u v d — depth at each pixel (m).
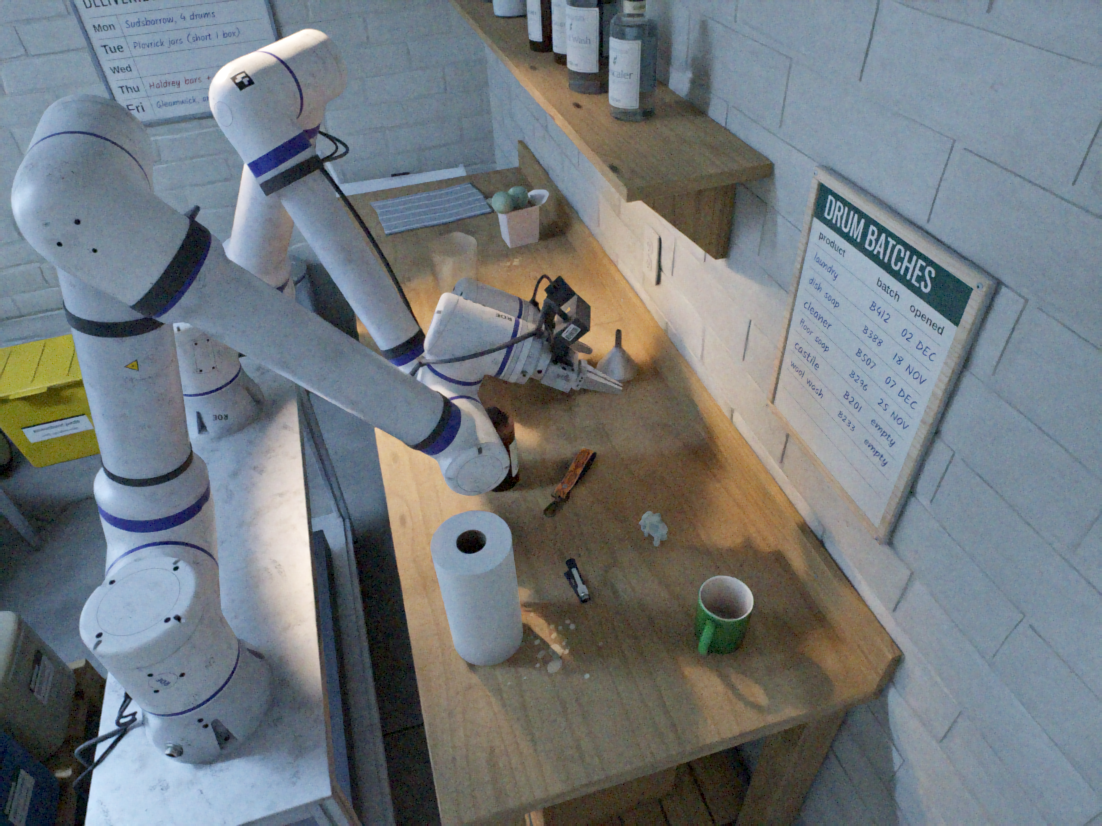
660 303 1.558
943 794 0.959
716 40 1.093
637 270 1.648
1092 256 0.596
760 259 1.120
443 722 1.031
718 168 1.010
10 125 2.436
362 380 0.914
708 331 1.353
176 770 1.090
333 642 1.851
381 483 2.611
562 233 2.108
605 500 1.328
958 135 0.704
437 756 0.995
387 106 2.727
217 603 1.068
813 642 1.092
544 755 0.988
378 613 2.201
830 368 0.977
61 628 2.222
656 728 1.008
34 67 2.350
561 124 1.204
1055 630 0.719
